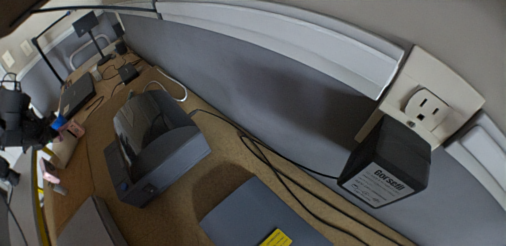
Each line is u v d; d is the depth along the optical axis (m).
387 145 0.095
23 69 0.387
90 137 0.335
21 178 0.206
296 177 0.282
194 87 0.399
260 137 0.327
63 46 0.637
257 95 0.240
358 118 0.147
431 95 0.077
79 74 0.664
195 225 0.232
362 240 0.204
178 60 0.359
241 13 0.139
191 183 0.277
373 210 0.219
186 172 0.289
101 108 0.402
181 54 0.326
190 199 0.259
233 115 0.345
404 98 0.097
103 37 0.899
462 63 0.051
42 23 0.397
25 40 0.323
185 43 0.282
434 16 0.052
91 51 0.868
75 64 0.793
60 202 0.209
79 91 0.499
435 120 0.083
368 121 0.135
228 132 0.342
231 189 0.272
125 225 0.217
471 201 0.073
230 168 0.295
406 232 0.185
